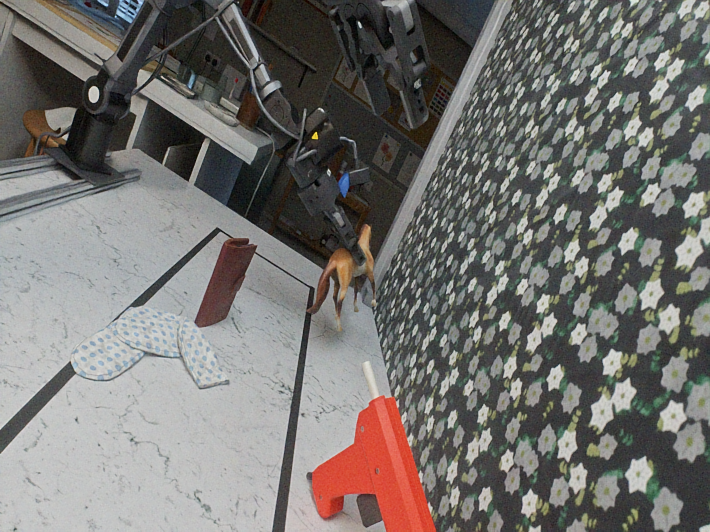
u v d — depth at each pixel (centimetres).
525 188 69.2
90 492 34.6
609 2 65.0
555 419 43.1
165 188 109.8
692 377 30.5
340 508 50.4
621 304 40.7
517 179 73.2
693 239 35.1
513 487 44.8
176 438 46.0
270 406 61.2
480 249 76.1
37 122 131.7
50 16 121.2
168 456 43.3
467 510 50.5
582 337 44.1
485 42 121.6
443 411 65.7
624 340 38.6
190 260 84.4
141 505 36.9
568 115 64.8
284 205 425.3
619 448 34.5
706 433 27.7
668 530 27.5
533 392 48.1
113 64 77.8
